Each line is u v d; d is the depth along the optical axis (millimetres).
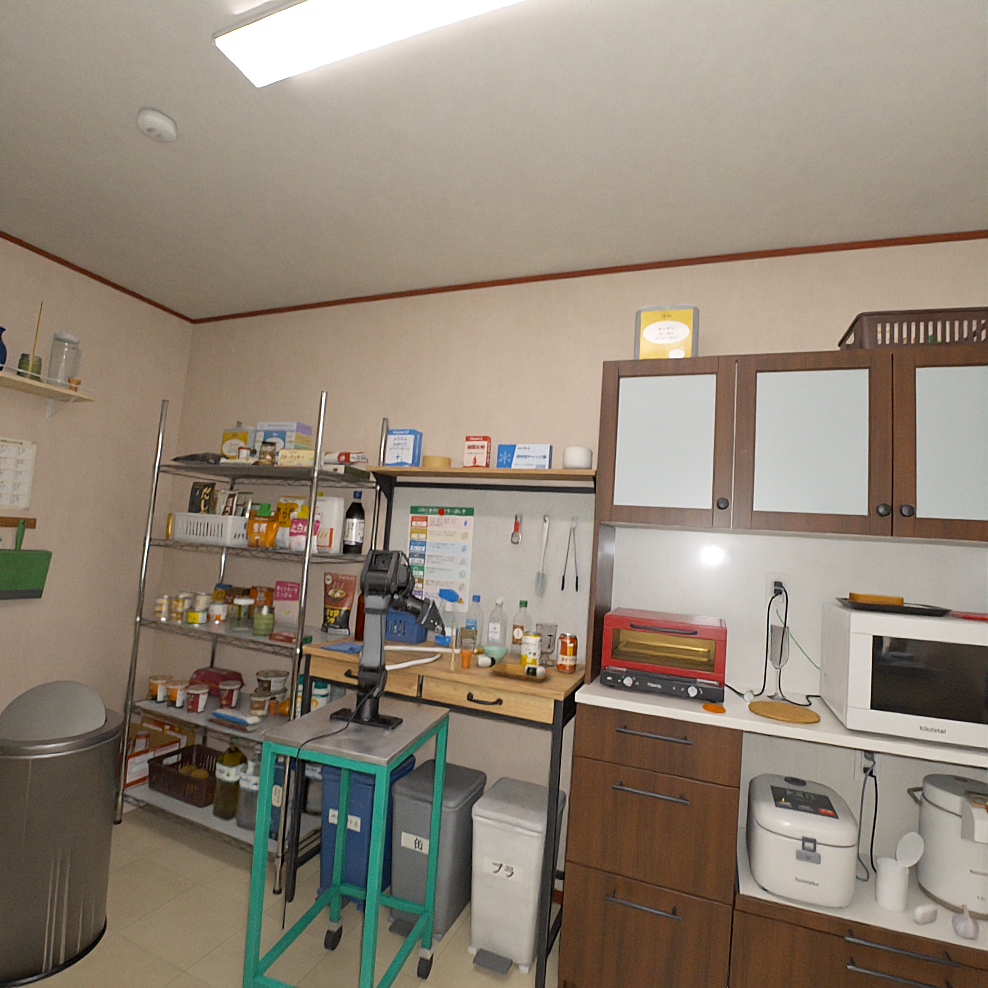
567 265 2135
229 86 1348
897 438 1427
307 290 2526
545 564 2068
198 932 1633
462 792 1785
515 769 2045
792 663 1735
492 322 2292
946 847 1333
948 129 1292
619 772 1502
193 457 2321
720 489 1580
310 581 2492
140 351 2711
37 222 2044
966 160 1385
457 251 2092
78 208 1937
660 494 1649
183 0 1114
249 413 2750
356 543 2291
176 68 1296
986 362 1368
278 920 1725
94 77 1330
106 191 1825
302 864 1878
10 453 2198
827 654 1574
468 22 1137
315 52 1201
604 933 1466
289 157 1610
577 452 1916
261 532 2169
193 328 2982
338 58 1215
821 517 1475
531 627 2061
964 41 1061
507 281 2277
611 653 1629
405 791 1776
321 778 2174
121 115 1463
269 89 1353
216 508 2319
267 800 1287
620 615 1646
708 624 1569
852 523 1446
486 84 1299
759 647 1776
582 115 1374
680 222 1794
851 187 1543
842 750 1656
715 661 1519
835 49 1119
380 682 1461
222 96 1382
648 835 1455
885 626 1309
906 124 1294
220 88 1356
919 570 1634
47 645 2352
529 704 1584
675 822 1434
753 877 1439
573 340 2150
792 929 1305
